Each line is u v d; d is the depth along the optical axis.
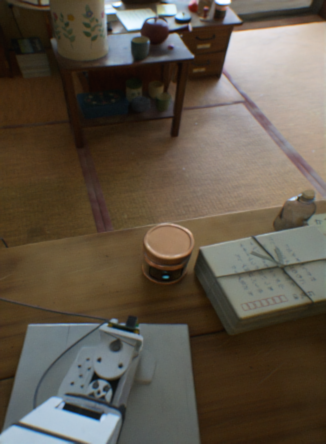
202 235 0.594
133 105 1.711
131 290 0.525
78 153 1.739
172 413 0.415
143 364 0.432
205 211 1.505
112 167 1.679
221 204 1.533
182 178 1.636
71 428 0.258
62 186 1.589
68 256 0.562
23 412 0.414
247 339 0.484
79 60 1.442
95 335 0.468
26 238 1.398
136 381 0.428
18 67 2.264
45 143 1.786
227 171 1.672
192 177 1.642
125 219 1.468
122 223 1.453
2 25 2.296
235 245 0.501
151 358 0.437
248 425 0.423
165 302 0.514
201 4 1.931
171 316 0.501
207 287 0.509
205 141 1.819
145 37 1.434
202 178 1.639
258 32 2.633
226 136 1.848
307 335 0.490
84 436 0.250
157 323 0.494
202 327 0.492
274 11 2.771
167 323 0.494
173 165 1.695
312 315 0.504
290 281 0.466
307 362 0.468
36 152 1.739
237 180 1.633
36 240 1.392
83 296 0.518
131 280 0.536
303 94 2.111
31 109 1.975
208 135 1.852
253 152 1.765
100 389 0.362
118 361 0.380
